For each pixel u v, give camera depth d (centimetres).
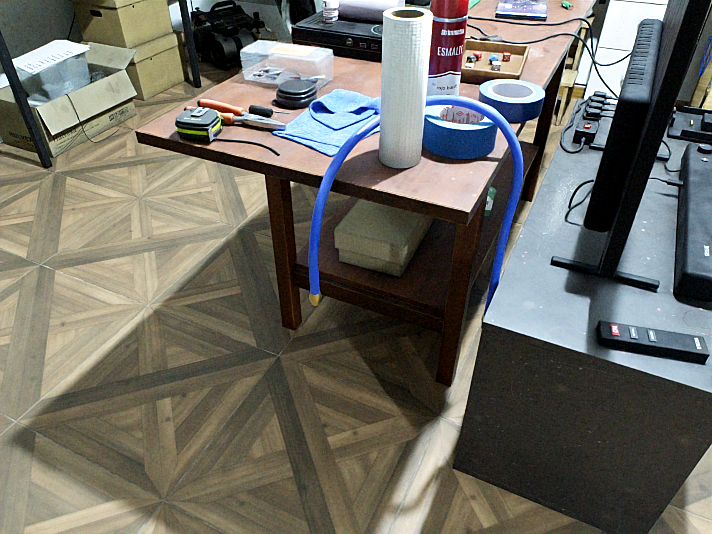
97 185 229.1
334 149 91.0
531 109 98.9
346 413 139.5
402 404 141.6
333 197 220.6
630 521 106.7
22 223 207.1
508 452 111.1
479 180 83.5
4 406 141.7
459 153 87.9
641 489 100.3
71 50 253.5
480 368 100.8
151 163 243.5
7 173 237.1
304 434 134.7
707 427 85.9
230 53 333.5
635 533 108.1
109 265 187.0
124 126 273.7
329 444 132.5
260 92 111.5
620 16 236.0
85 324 164.9
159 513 119.4
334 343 158.4
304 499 121.7
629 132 87.9
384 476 125.9
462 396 143.5
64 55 249.7
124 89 269.3
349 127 97.3
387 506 120.4
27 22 277.2
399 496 122.2
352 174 85.1
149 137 97.2
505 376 99.1
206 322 165.3
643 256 107.9
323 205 83.7
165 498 122.2
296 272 148.8
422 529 116.4
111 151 252.7
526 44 135.0
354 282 143.2
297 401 142.4
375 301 141.2
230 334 161.3
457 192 80.8
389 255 139.7
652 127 76.3
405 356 154.4
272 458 129.6
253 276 182.1
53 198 220.9
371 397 143.3
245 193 223.2
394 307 139.4
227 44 330.5
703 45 260.9
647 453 94.6
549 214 119.6
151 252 192.6
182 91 309.5
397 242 137.8
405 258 139.9
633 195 82.8
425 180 83.6
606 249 90.9
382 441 133.1
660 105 74.3
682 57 70.1
